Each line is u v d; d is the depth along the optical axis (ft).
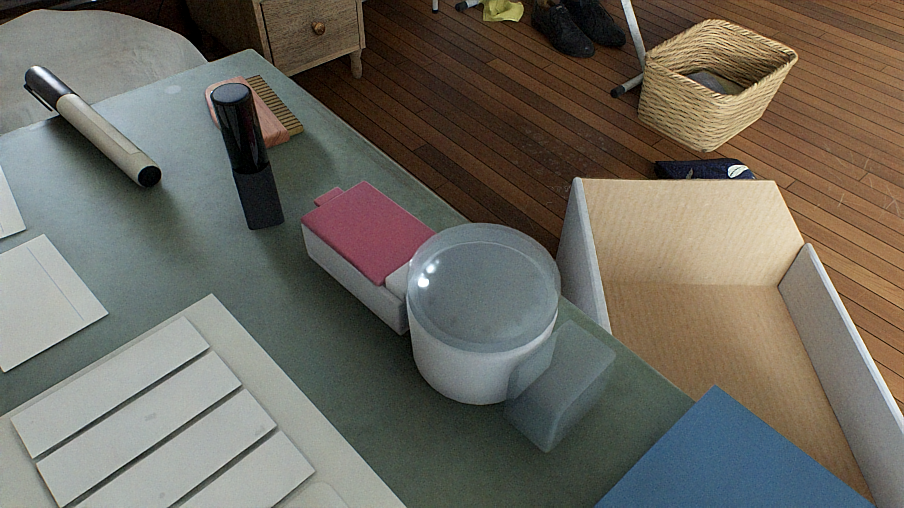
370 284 0.940
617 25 6.828
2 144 1.266
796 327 4.225
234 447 0.831
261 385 0.902
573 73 6.402
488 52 6.653
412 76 6.306
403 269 0.930
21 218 1.123
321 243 0.998
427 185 5.181
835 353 3.806
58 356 0.932
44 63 3.481
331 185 1.203
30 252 1.068
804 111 6.004
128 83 3.322
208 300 1.006
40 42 3.609
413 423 0.868
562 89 6.197
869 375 3.505
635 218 4.017
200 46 6.606
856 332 3.661
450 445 0.847
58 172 1.212
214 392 0.886
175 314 0.988
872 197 5.180
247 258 1.071
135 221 1.126
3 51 3.492
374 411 0.879
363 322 0.984
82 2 5.696
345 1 5.571
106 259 1.063
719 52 6.071
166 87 1.417
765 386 3.926
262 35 5.226
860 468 3.567
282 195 1.181
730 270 4.378
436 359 0.825
